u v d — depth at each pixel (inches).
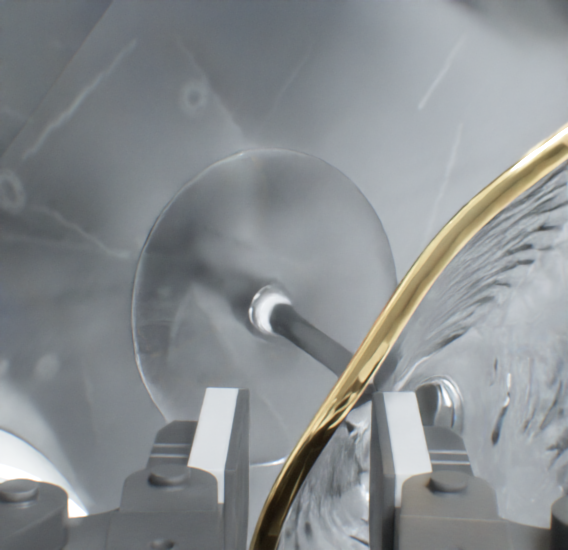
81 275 13.71
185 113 13.84
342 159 14.47
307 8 14.12
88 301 13.77
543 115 15.20
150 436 14.18
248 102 14.04
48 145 13.42
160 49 13.66
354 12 14.29
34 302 13.59
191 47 13.77
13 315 13.54
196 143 13.92
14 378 13.63
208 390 8.11
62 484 12.75
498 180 7.40
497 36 14.88
